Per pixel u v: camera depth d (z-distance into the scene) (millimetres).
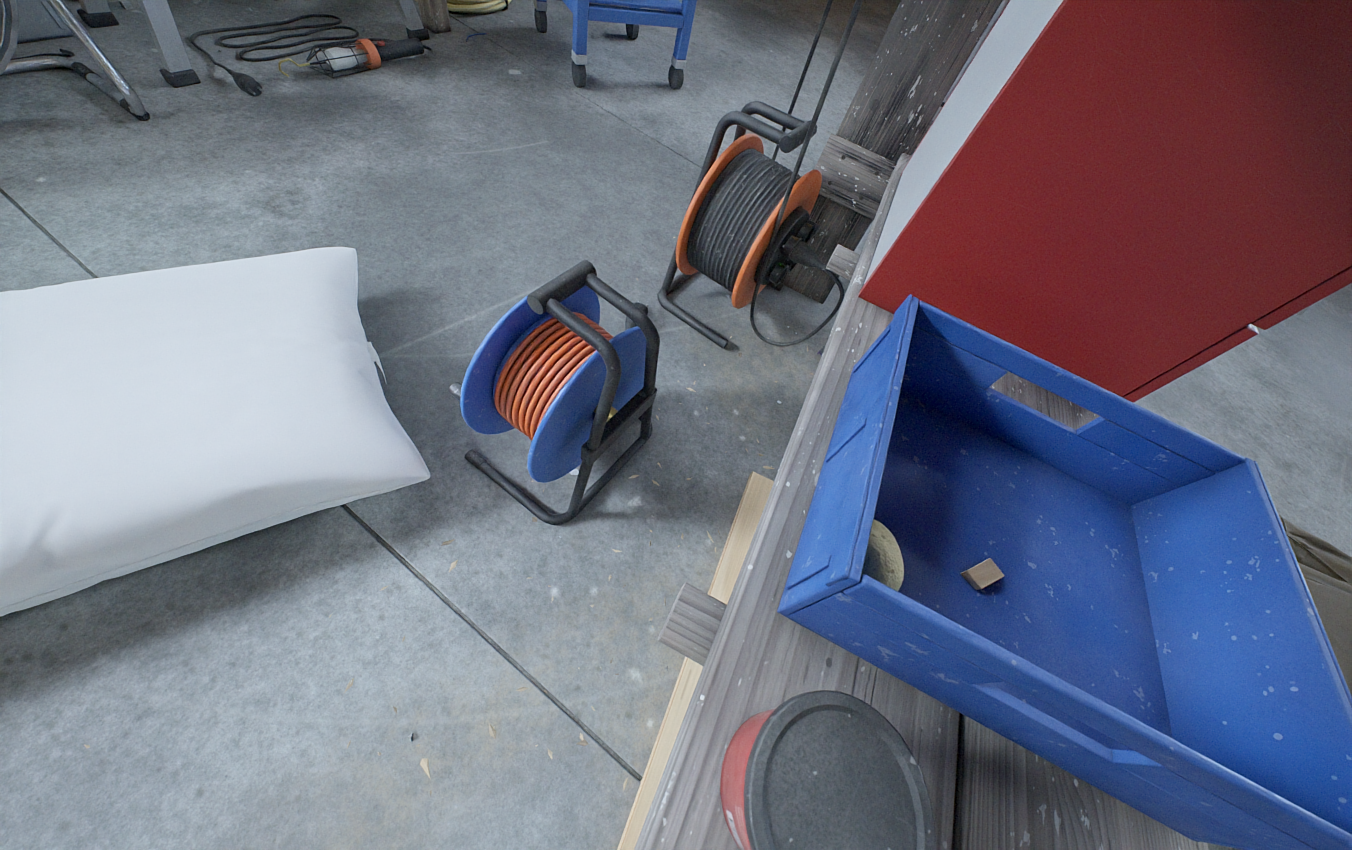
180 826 452
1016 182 463
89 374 527
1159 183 419
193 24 1185
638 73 1602
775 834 228
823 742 254
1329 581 951
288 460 545
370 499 654
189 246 818
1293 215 398
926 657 305
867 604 286
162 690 502
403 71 1281
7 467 463
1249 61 350
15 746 457
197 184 899
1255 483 404
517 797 517
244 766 484
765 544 400
